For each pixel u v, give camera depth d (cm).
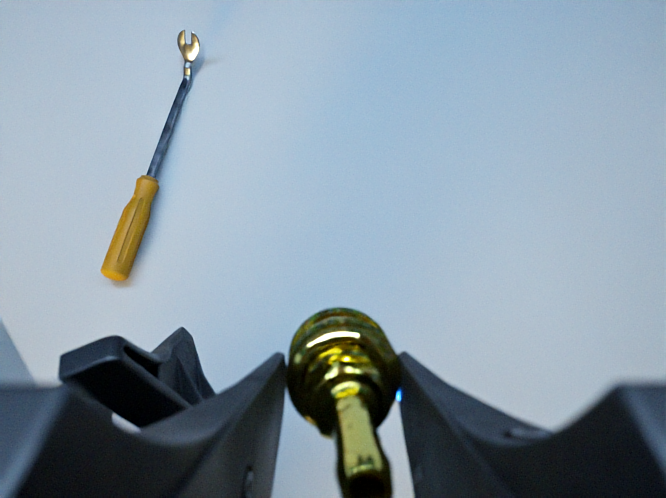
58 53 41.9
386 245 37.6
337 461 9.0
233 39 42.2
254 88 41.0
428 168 39.2
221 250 37.5
